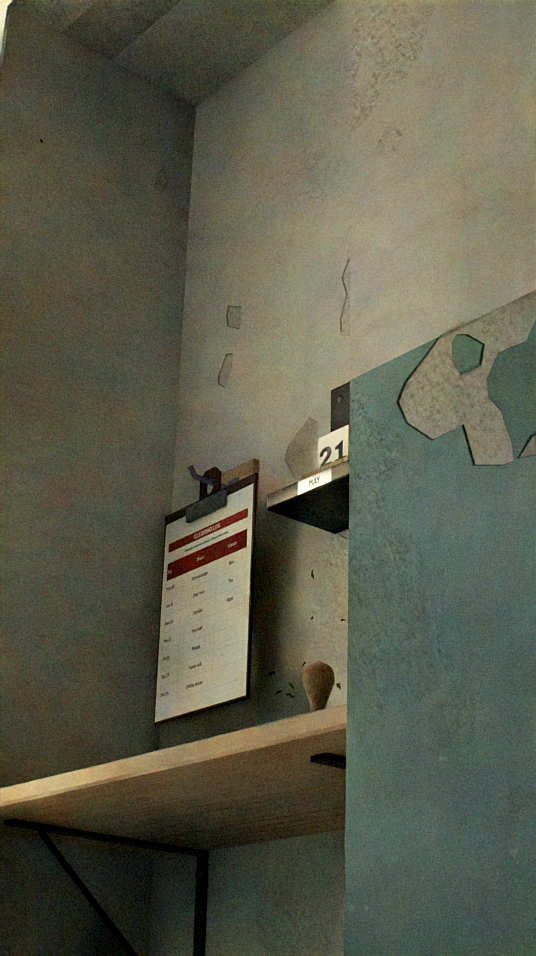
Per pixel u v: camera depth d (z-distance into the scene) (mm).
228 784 1437
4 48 2156
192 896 1860
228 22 2213
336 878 1661
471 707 1058
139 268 2224
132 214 2244
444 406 1170
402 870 1067
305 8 2178
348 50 2096
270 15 2195
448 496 1137
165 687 1934
